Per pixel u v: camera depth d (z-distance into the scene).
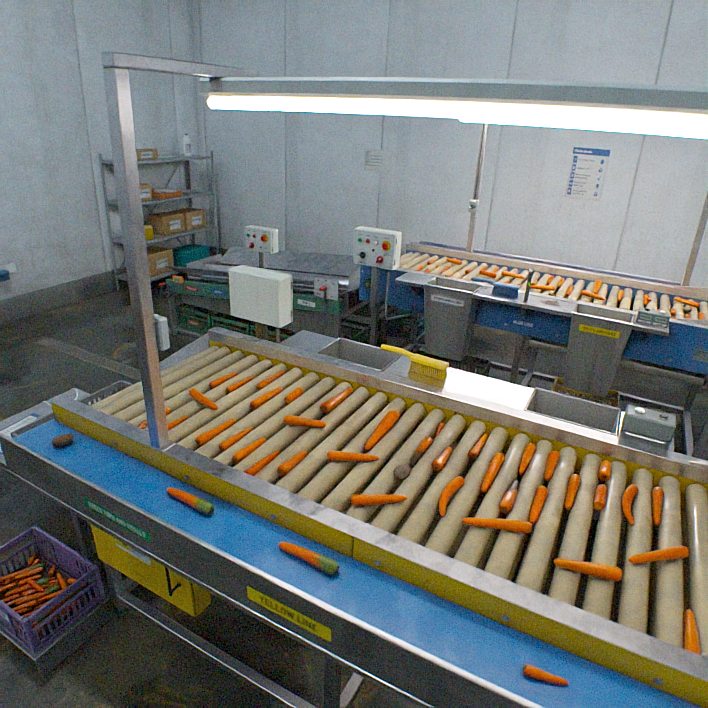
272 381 2.042
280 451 1.658
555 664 1.005
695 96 0.894
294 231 6.059
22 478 1.577
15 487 2.715
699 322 2.671
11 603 1.856
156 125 5.673
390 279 3.418
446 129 4.845
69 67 4.668
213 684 1.817
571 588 1.166
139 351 1.378
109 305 5.304
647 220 4.304
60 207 4.935
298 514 1.291
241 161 6.080
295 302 3.843
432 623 1.085
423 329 4.612
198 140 6.255
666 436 1.631
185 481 1.481
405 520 1.479
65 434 1.608
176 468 1.480
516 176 4.692
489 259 3.822
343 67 5.109
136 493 1.418
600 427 1.856
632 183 4.264
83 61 4.769
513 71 4.403
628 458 1.608
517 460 1.616
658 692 0.952
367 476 1.536
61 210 4.952
